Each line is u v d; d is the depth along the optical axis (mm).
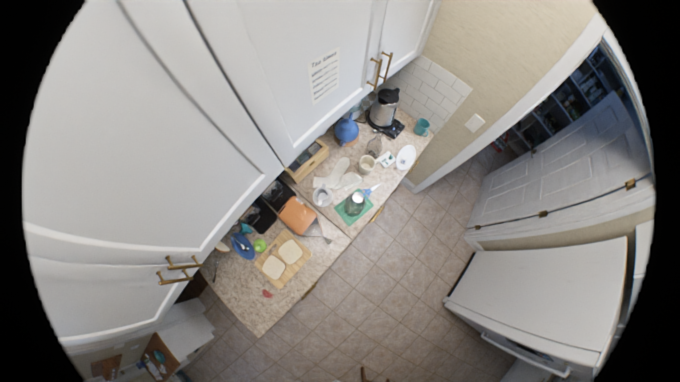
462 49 533
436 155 1238
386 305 1603
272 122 340
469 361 1309
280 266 841
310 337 1501
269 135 361
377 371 1369
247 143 324
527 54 313
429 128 1082
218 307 1545
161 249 262
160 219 235
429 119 1025
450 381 1235
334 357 1433
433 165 1349
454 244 1767
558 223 615
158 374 567
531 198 968
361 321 1558
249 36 171
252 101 261
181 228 301
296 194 957
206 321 1444
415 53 647
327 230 922
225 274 843
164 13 63
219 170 314
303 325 1539
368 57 423
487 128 746
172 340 850
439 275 1677
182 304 1264
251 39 179
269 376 1318
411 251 1756
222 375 1250
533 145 1616
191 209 302
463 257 1722
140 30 54
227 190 374
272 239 905
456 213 1864
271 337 1483
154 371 563
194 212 315
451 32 501
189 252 356
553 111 1149
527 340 446
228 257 870
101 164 94
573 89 618
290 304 813
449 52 592
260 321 777
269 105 300
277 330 1511
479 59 510
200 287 1596
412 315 1563
